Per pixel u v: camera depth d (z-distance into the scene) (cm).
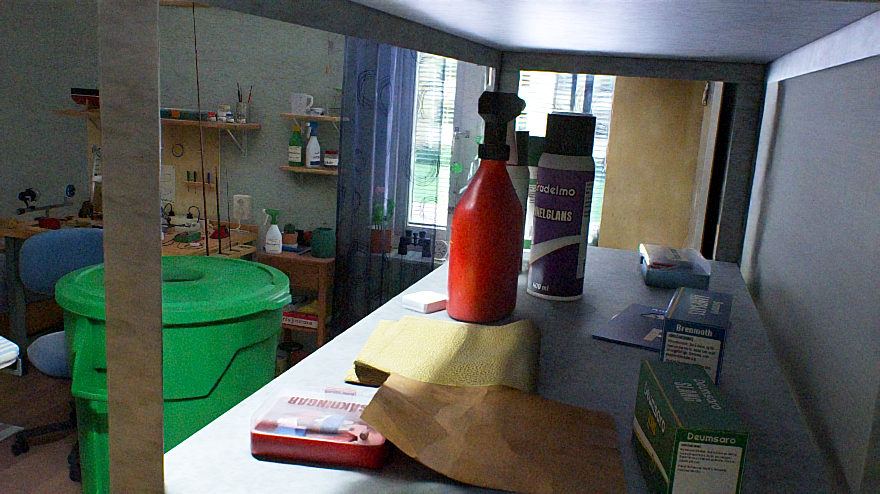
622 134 226.8
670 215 226.9
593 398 59.1
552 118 84.8
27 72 403.5
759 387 63.8
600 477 46.4
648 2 52.7
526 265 104.5
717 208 192.1
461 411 53.9
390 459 47.2
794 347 72.6
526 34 85.7
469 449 48.6
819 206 69.2
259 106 367.1
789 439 53.9
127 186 38.0
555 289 87.0
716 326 54.5
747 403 60.1
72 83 396.4
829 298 61.0
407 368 59.8
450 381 58.0
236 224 378.8
